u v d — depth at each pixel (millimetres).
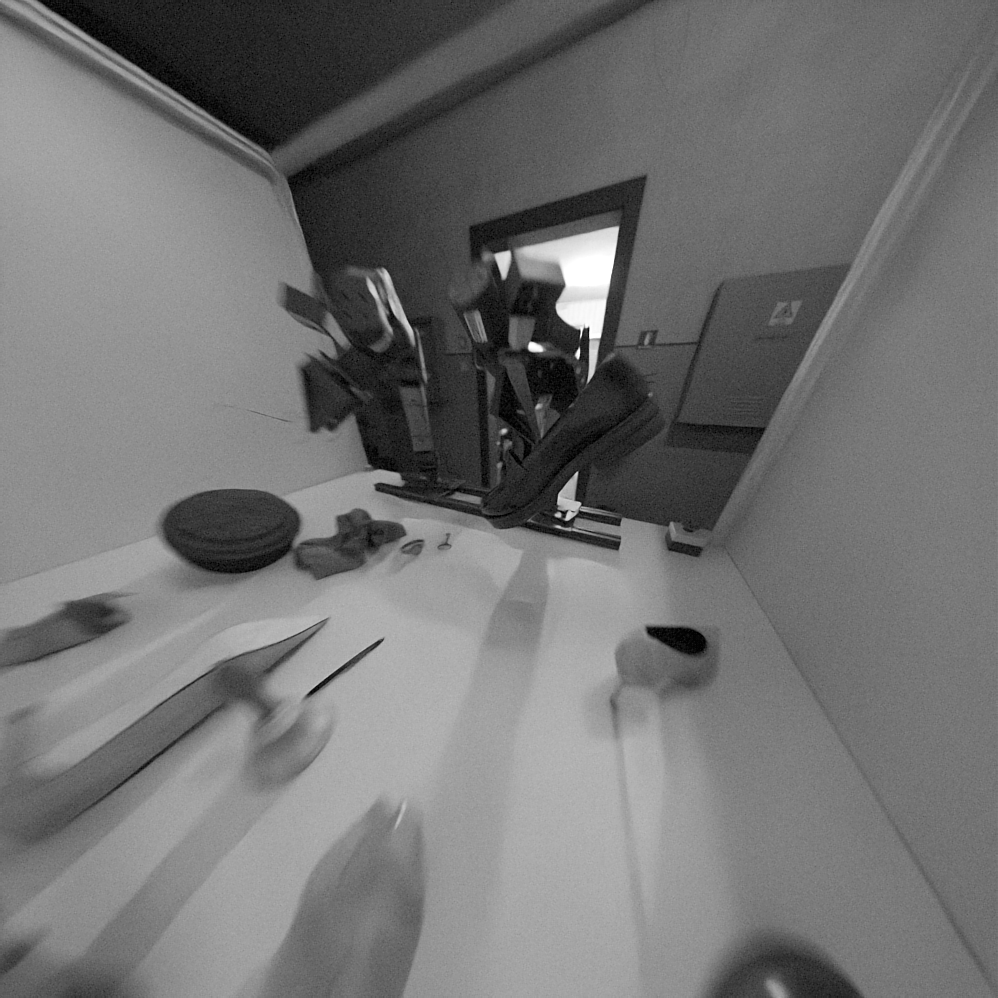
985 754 190
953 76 299
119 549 586
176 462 647
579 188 1309
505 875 203
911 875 205
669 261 1283
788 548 424
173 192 563
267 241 714
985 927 175
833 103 926
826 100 929
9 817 194
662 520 1884
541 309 292
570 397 324
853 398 367
